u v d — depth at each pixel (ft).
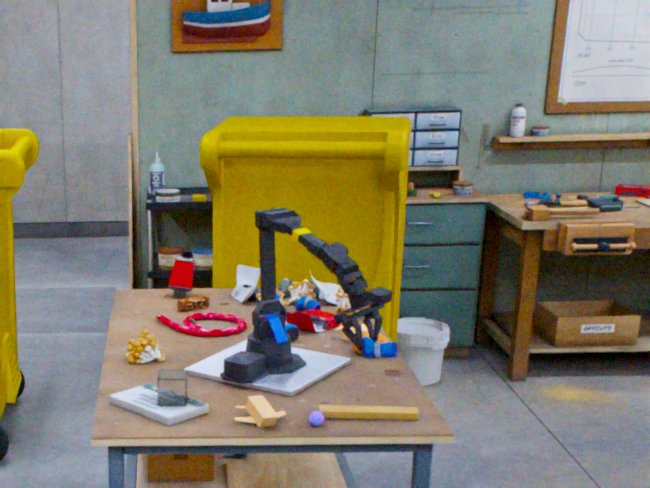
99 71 28.286
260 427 9.146
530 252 17.117
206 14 18.142
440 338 17.506
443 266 18.379
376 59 18.578
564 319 17.613
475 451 15.213
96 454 15.500
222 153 14.816
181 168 19.374
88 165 29.143
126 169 29.132
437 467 14.740
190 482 12.827
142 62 18.776
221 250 15.653
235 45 18.548
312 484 12.677
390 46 18.495
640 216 16.990
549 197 18.547
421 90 18.720
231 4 18.182
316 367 10.402
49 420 16.812
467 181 18.305
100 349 20.157
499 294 19.895
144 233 19.812
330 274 15.409
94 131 28.825
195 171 19.381
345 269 9.225
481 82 18.628
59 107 28.650
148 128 19.159
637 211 17.370
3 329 15.896
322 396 9.807
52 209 29.600
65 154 29.070
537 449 15.217
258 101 18.911
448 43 18.434
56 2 27.746
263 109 18.954
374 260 15.168
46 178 29.315
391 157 14.136
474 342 19.906
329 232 15.200
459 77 18.616
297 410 9.495
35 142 16.032
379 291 9.065
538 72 18.528
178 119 19.081
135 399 9.650
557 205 17.834
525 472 14.507
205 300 12.682
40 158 29.137
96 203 29.488
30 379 18.667
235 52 18.647
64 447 15.777
